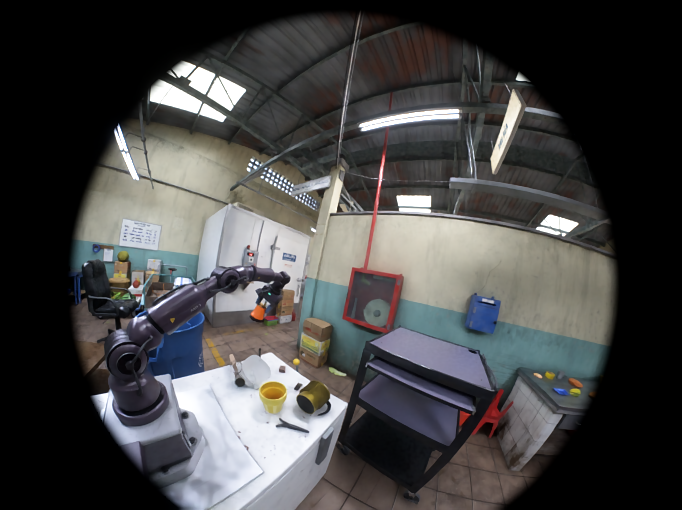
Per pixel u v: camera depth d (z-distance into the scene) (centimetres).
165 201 215.6
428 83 124.9
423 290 158.5
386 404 75.6
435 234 152.3
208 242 267.7
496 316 106.4
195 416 25.4
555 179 159.0
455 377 49.2
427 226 156.8
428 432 53.7
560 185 152.0
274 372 66.1
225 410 36.1
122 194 122.2
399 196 550.4
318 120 266.7
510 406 78.3
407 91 156.8
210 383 44.4
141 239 188.1
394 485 56.0
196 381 41.7
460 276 138.3
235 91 137.0
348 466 71.5
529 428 49.2
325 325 204.9
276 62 99.6
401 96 172.6
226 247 225.8
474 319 117.8
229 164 322.9
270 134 303.8
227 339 205.4
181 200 249.4
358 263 200.4
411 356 68.3
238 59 75.4
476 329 116.0
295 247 359.3
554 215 237.8
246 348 200.4
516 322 103.5
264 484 18.3
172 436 12.5
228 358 163.3
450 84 108.7
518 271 104.4
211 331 209.6
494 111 62.2
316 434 38.3
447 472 59.1
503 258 113.5
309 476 39.0
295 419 42.7
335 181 219.5
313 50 87.4
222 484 13.9
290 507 29.5
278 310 333.4
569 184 134.7
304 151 206.7
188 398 32.2
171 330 21.1
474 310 118.2
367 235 195.0
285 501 25.5
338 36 66.2
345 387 169.5
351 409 80.1
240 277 39.5
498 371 107.9
